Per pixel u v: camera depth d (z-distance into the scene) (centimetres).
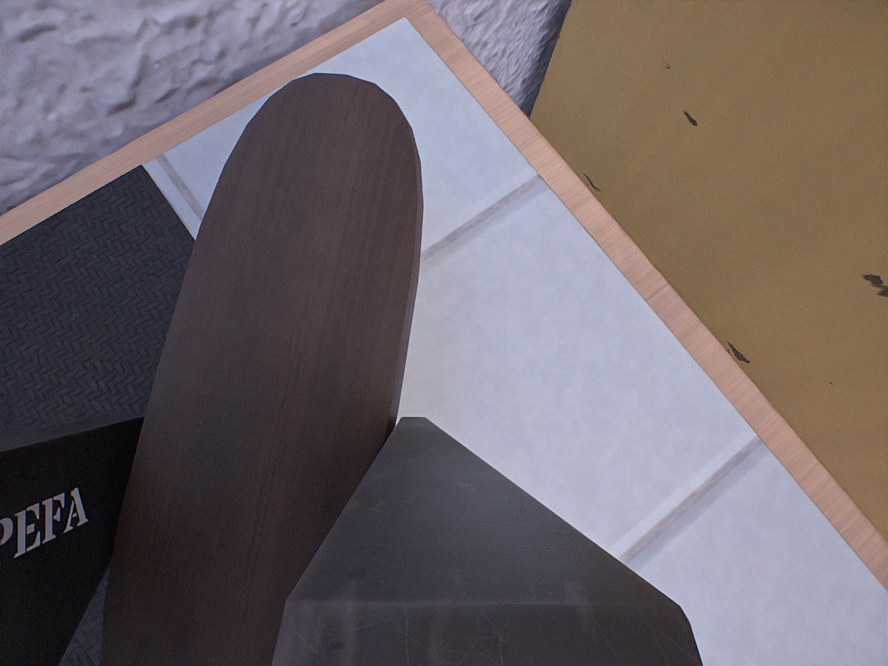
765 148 24.0
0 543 8.2
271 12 19.4
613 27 26.9
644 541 15.7
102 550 10.7
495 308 17.0
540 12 30.5
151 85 18.7
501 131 18.4
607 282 17.4
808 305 27.2
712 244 30.1
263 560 10.8
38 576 9.0
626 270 18.2
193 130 18.3
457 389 16.3
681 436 16.5
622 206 34.6
